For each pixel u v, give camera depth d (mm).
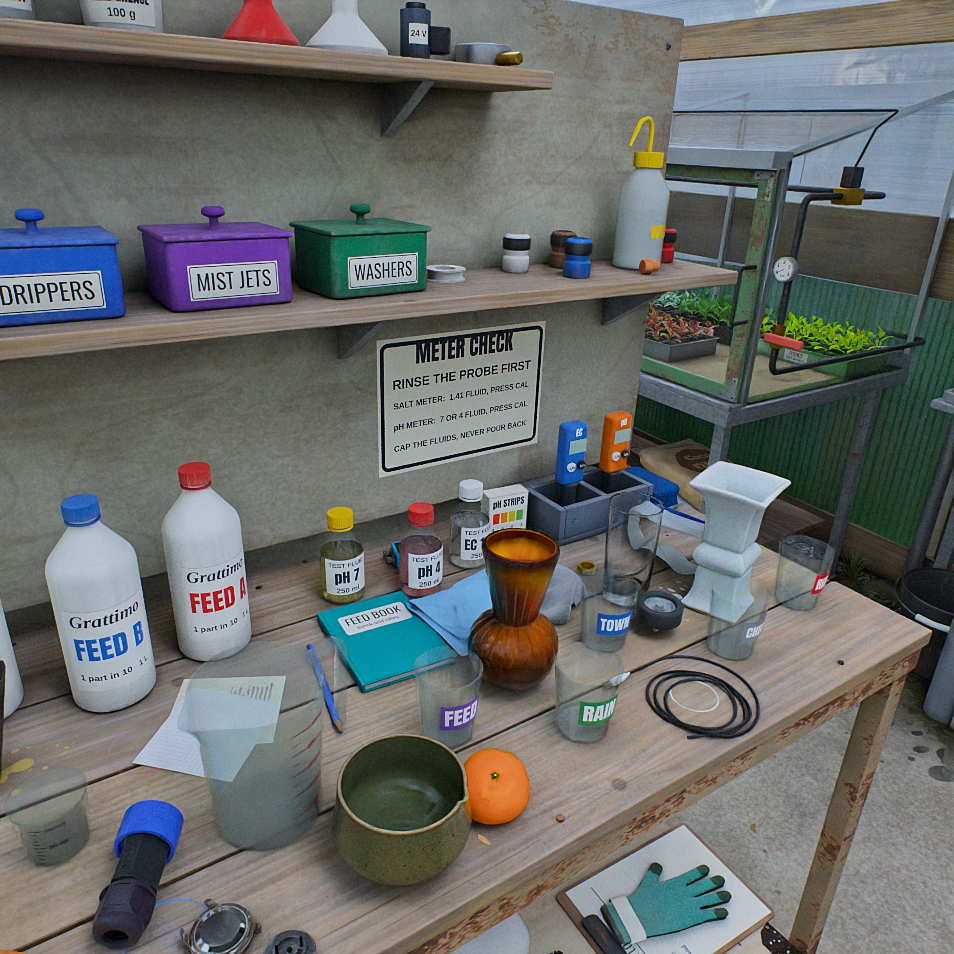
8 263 673
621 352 1329
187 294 764
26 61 736
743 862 1670
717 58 2876
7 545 884
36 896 623
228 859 660
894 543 2746
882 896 1605
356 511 1139
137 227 804
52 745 774
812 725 913
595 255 1218
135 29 693
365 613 984
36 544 901
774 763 1942
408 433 1140
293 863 659
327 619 969
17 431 847
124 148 807
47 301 699
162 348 901
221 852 667
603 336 1291
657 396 2222
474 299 910
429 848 605
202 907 619
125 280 853
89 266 708
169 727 800
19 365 825
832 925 1541
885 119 1916
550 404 1279
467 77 852
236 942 579
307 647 926
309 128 904
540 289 962
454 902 630
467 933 657
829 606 1059
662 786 752
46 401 852
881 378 2400
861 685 954
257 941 594
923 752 1994
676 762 782
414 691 869
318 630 968
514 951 1046
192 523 835
